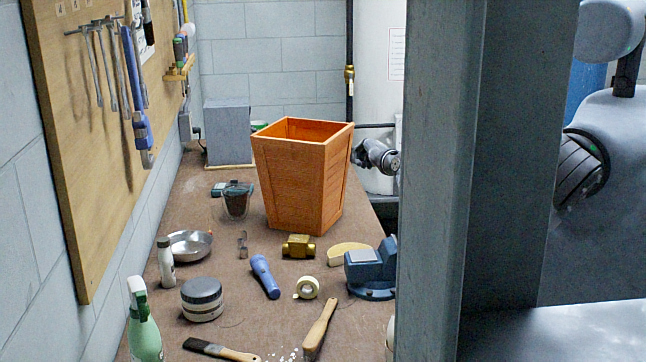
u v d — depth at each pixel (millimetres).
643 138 921
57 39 938
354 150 1491
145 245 1635
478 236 130
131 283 1021
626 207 943
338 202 1848
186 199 2039
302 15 3374
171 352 1254
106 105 1222
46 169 914
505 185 126
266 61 3449
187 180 2210
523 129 121
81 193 1021
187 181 2200
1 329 728
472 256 131
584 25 997
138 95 1330
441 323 100
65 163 946
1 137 759
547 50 115
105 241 1157
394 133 2993
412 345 121
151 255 1662
